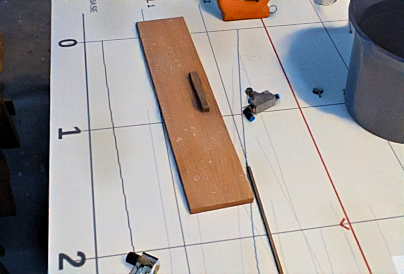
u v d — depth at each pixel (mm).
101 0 1470
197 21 1414
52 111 1178
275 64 1302
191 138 1109
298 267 934
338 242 969
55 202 1015
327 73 1284
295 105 1207
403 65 976
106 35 1366
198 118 1148
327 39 1374
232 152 1085
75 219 990
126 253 945
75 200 1019
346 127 1164
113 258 938
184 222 991
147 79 1256
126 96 1215
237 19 1415
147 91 1228
